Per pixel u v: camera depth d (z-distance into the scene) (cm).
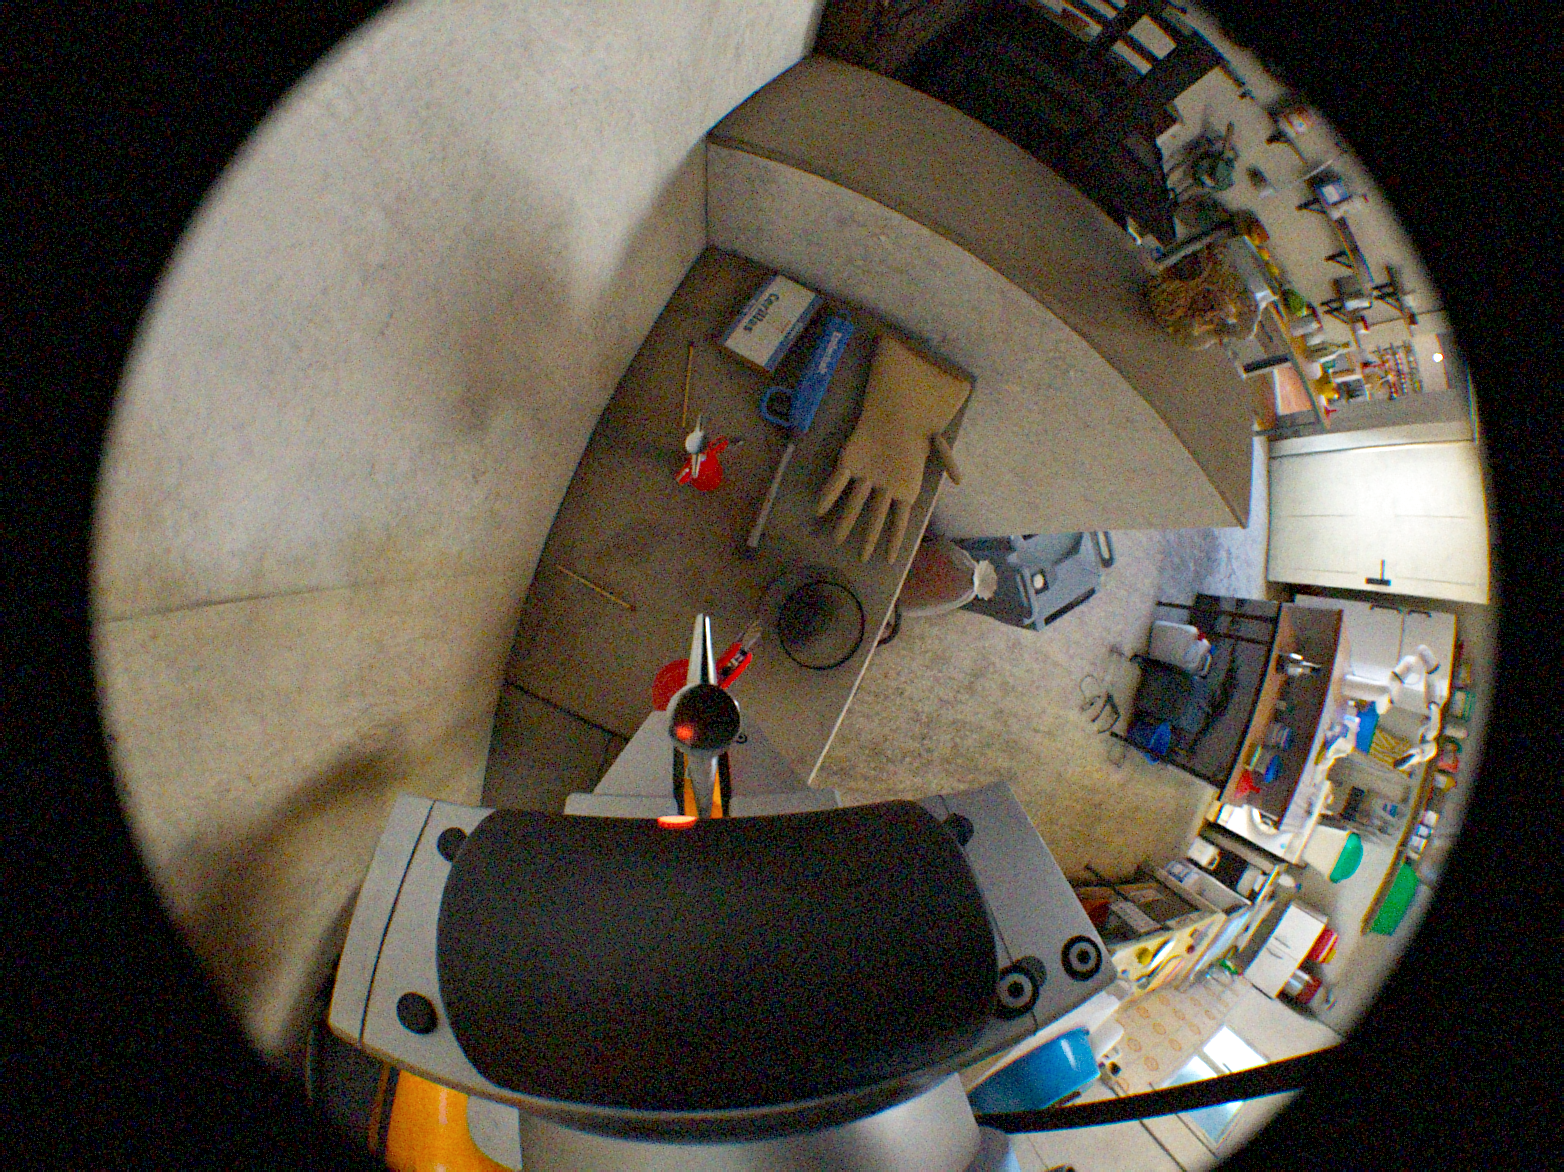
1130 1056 64.4
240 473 5.3
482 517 25.1
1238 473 32.6
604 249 22.0
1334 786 112.8
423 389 14.1
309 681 11.1
